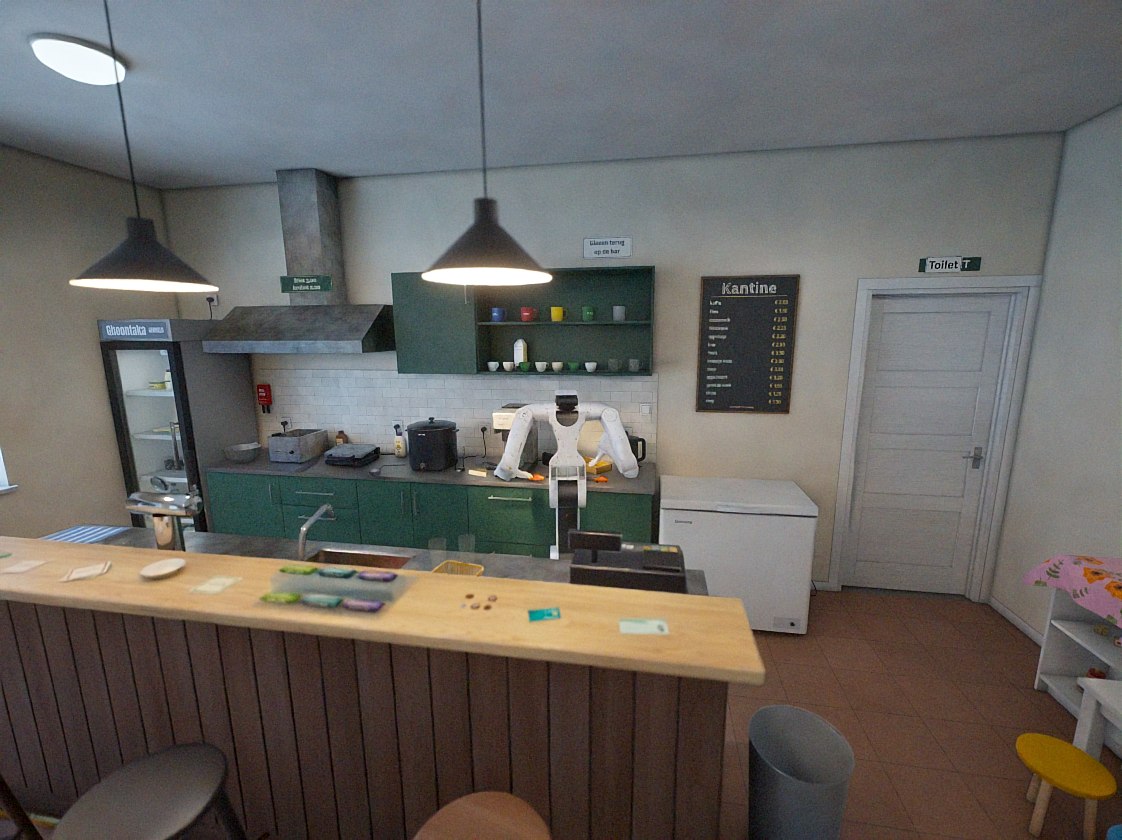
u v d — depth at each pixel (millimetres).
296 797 1622
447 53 1966
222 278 3850
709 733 1318
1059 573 2375
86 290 3324
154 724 1675
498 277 1257
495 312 3308
